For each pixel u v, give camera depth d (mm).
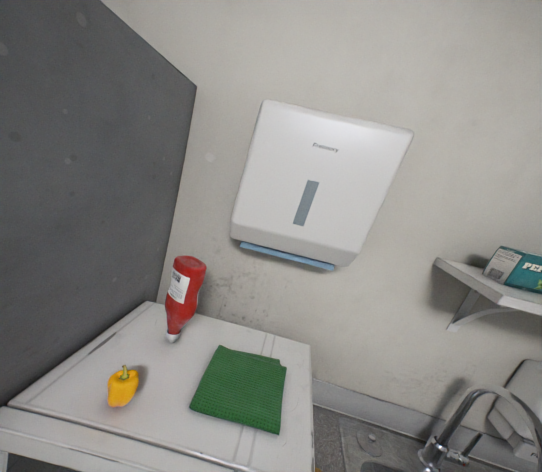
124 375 421
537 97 550
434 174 608
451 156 594
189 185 685
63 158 353
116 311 602
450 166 600
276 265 718
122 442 385
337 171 506
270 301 751
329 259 588
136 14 594
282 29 568
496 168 591
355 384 791
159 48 606
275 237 569
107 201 454
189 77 614
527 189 596
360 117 594
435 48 546
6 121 283
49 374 456
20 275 353
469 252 647
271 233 561
